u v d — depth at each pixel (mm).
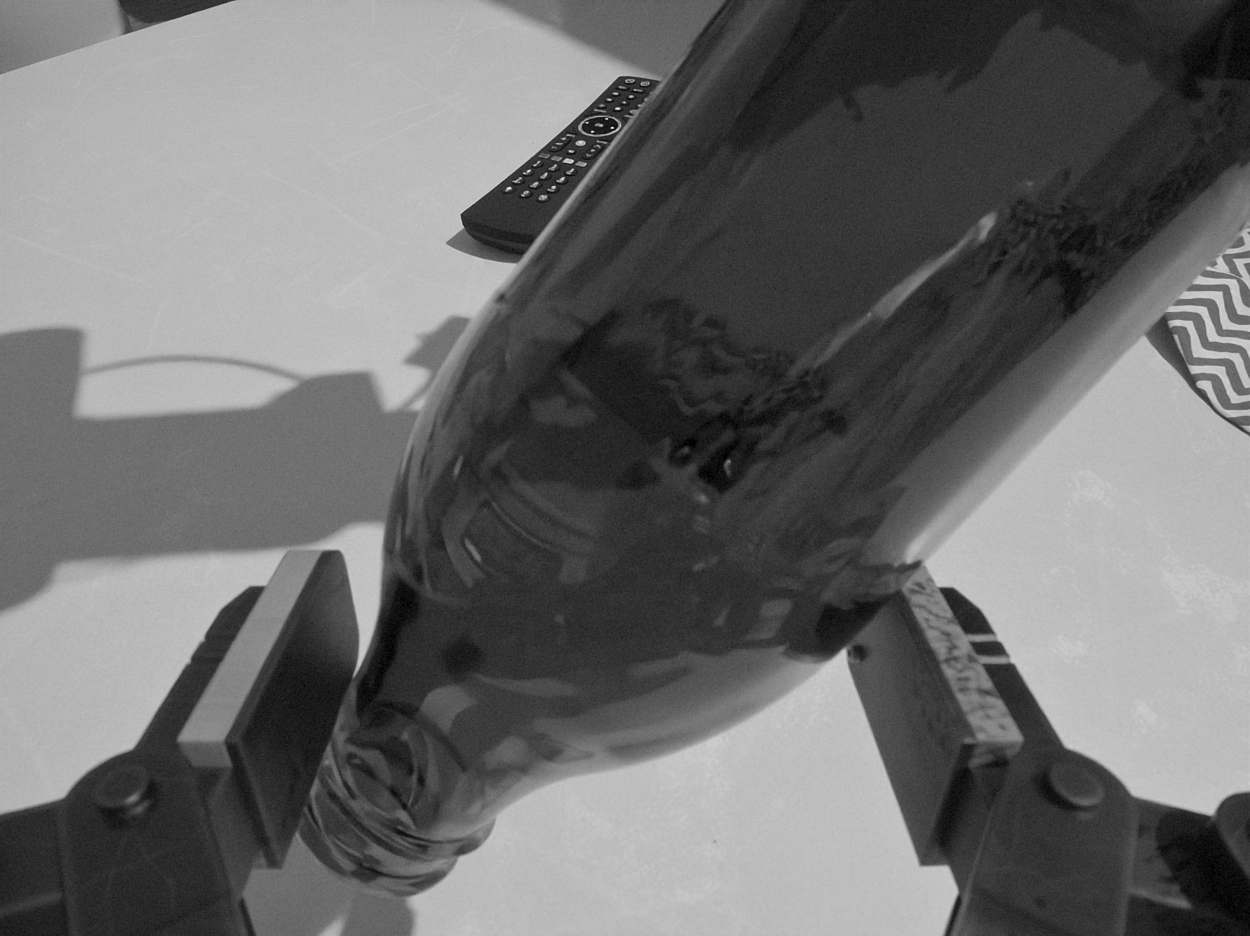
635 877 269
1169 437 380
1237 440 376
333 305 486
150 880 67
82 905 65
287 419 424
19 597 358
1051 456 377
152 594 356
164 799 75
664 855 273
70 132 670
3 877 72
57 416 436
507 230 490
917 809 95
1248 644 309
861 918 257
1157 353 418
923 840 93
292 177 592
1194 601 323
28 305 507
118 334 481
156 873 68
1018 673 98
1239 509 351
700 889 265
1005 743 84
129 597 355
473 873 273
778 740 297
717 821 279
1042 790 77
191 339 473
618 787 289
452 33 753
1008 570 338
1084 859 70
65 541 378
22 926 71
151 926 64
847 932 254
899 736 102
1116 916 66
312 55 741
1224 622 316
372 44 749
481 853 277
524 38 735
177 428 424
